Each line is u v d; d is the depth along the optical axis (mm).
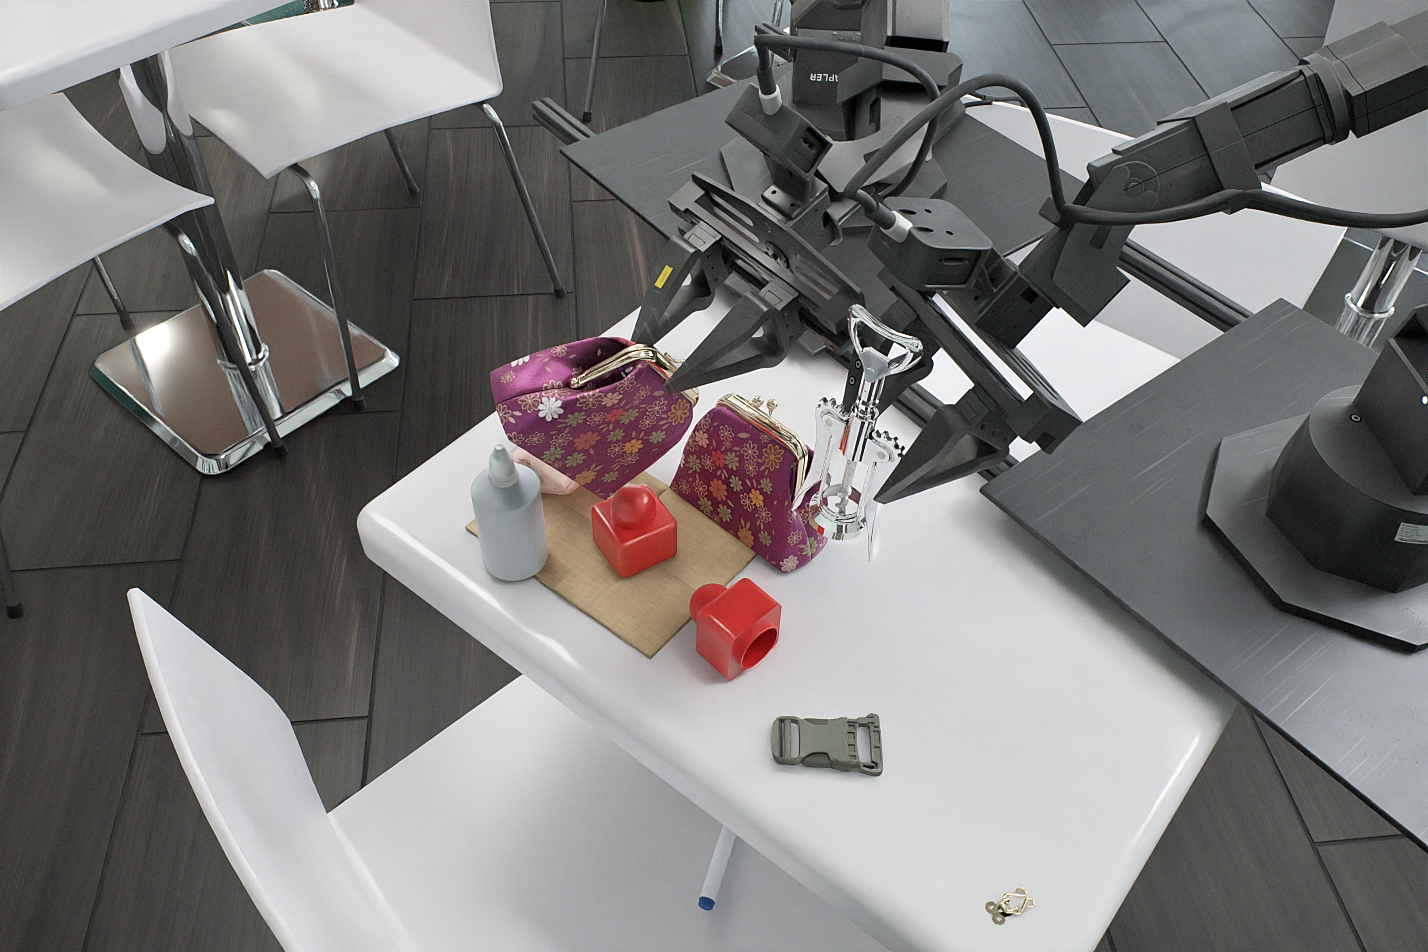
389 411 2057
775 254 741
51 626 1732
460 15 1924
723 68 2843
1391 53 584
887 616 832
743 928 995
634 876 1029
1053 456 906
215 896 1466
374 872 1040
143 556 1824
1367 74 584
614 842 1049
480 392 2094
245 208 2450
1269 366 984
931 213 598
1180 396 956
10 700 1647
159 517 1878
